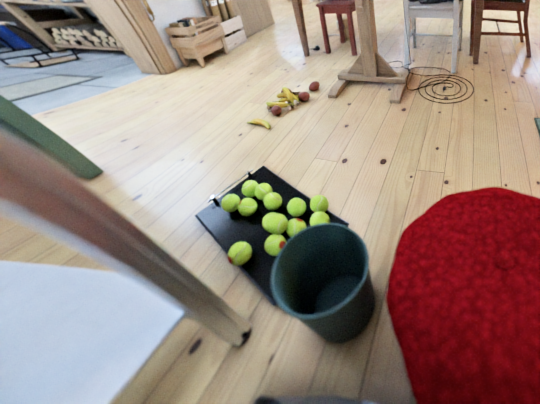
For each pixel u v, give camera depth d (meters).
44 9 2.598
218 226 0.827
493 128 1.361
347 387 0.523
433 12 1.797
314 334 0.598
